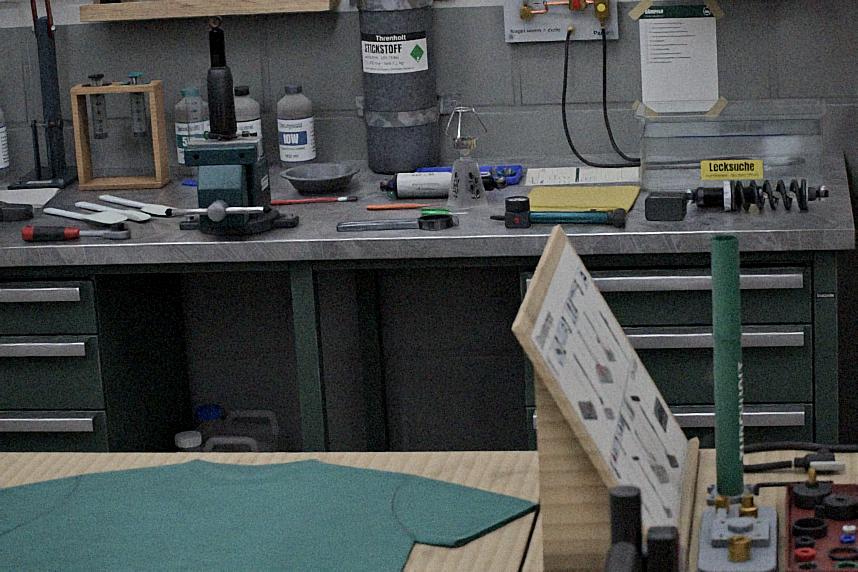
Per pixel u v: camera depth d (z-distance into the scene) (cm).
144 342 430.3
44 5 453.4
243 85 451.3
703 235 375.7
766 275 377.0
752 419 383.7
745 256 380.6
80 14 438.7
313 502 268.4
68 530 263.2
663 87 438.6
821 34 431.6
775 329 381.1
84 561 253.1
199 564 250.5
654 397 274.4
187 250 389.9
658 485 252.7
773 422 383.3
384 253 384.7
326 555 251.2
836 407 384.4
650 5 434.8
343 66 447.3
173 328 450.9
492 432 462.2
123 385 415.9
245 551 253.8
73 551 256.4
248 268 394.3
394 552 250.9
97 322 402.1
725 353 256.7
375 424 458.8
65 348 399.1
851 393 448.9
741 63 435.4
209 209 382.9
